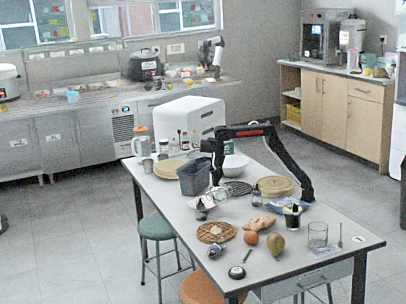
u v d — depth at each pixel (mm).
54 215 4028
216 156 2128
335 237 1910
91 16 4933
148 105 4814
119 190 4435
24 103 4368
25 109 4280
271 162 4822
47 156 4554
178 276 3025
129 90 4726
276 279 1690
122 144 4869
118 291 2922
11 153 4495
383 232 3346
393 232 3335
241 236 1976
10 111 4249
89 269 3184
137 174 2748
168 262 3191
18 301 2903
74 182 4717
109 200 4235
